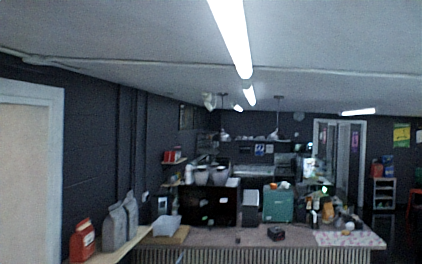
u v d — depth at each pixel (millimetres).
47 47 1107
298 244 2475
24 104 1392
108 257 1693
